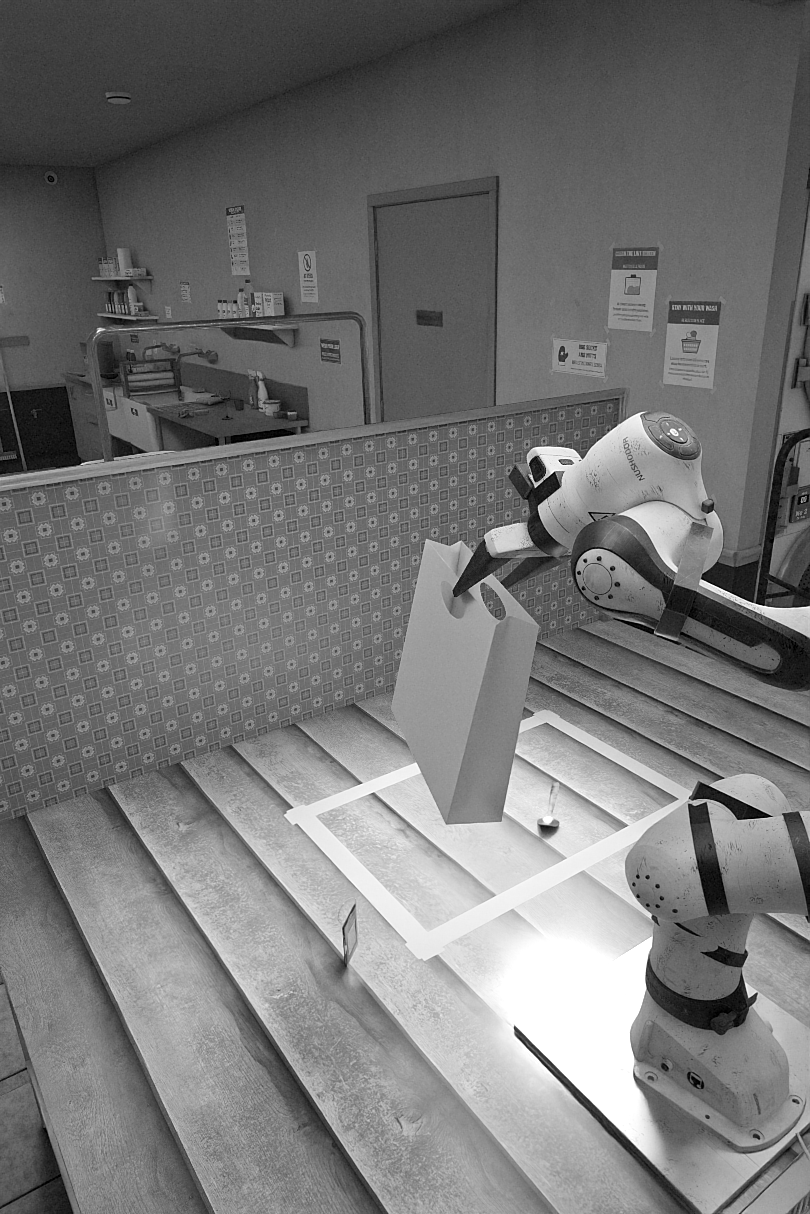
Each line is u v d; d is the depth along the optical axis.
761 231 2.636
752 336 2.743
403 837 1.610
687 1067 1.070
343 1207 0.981
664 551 0.823
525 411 2.115
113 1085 1.136
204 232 6.138
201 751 1.901
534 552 1.028
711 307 2.842
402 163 4.045
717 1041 1.050
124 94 4.624
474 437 2.073
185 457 1.663
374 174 4.252
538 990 1.265
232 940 1.376
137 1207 0.988
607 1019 1.201
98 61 3.933
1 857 1.588
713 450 2.966
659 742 1.900
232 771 1.837
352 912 1.318
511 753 1.123
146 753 1.825
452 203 3.815
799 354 2.840
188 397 6.813
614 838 1.590
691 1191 0.977
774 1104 1.045
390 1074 1.140
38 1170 1.842
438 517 2.084
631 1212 0.967
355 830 1.634
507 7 3.279
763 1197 0.982
